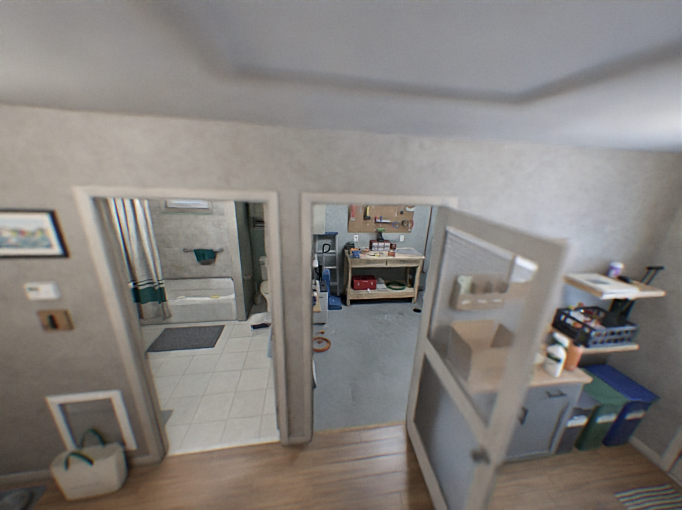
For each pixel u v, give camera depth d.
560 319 2.126
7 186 1.307
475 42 0.422
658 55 0.436
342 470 2.020
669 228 2.084
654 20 0.351
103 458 1.878
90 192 1.360
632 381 2.278
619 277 2.017
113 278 1.529
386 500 1.853
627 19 0.350
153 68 0.614
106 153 1.325
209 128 1.360
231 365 3.010
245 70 0.590
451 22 0.369
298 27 0.400
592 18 0.350
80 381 1.708
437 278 1.779
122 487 1.867
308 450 2.150
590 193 1.864
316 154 1.484
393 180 1.605
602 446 2.307
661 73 0.520
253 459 2.068
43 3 0.377
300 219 1.591
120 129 1.302
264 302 4.414
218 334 3.523
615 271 2.034
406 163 1.583
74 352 1.638
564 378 1.807
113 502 1.786
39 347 1.593
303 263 1.673
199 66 0.585
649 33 0.381
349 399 2.636
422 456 2.013
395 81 0.619
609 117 0.896
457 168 1.646
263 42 0.455
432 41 0.424
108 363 1.698
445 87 0.647
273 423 2.359
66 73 0.692
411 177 1.617
